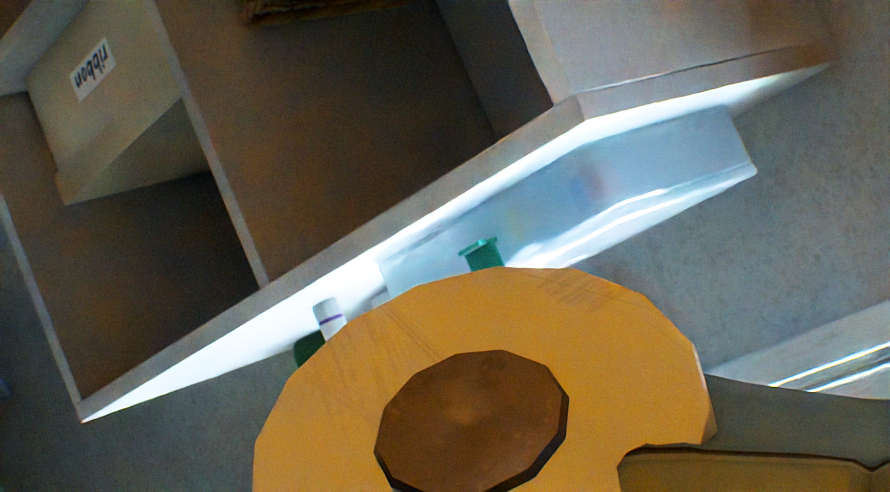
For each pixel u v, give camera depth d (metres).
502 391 0.072
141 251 1.530
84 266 1.478
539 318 0.076
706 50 0.989
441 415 0.072
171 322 1.522
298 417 0.075
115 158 1.355
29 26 1.336
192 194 1.600
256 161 1.190
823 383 1.339
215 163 1.170
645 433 0.068
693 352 0.071
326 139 1.248
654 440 0.067
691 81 0.963
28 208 1.460
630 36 0.936
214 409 1.894
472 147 1.363
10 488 2.425
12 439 2.371
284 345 1.544
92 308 1.467
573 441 0.069
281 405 0.076
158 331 1.508
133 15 1.282
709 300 1.275
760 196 1.211
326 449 0.073
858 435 0.068
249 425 1.843
